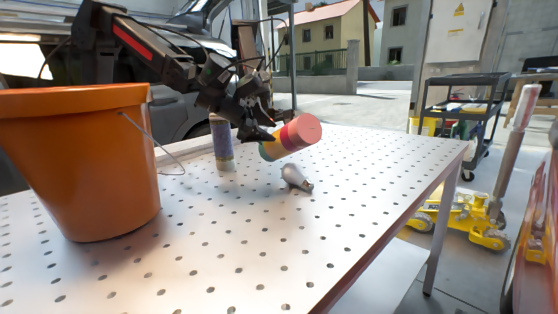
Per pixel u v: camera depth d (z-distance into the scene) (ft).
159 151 3.012
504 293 3.671
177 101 6.600
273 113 2.536
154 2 22.334
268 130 4.329
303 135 1.903
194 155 3.168
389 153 2.900
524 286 1.839
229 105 1.903
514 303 2.634
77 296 1.228
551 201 1.681
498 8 9.413
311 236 1.558
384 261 3.770
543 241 1.521
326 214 1.780
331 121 17.340
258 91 2.297
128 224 1.665
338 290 1.260
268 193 2.131
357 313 3.006
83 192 1.453
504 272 4.445
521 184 7.421
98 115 1.354
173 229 1.711
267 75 2.502
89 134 1.355
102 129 1.387
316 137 1.965
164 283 1.269
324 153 3.025
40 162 1.338
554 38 19.573
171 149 3.064
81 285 1.291
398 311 3.848
